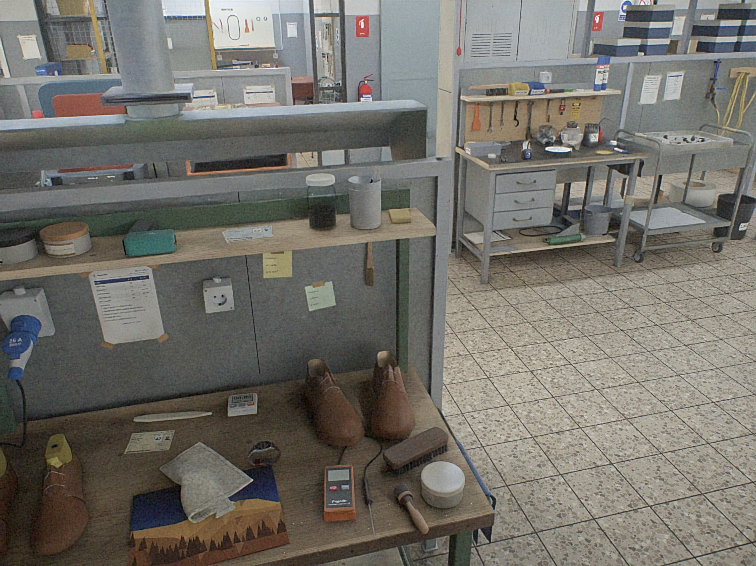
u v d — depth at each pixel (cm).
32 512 125.2
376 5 645.1
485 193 408.6
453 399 299.0
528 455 261.2
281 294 160.2
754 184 642.9
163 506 125.8
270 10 916.4
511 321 371.9
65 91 348.3
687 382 309.8
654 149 418.9
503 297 402.5
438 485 124.0
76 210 137.9
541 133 421.9
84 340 151.7
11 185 387.1
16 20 569.7
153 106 139.0
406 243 154.5
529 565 210.0
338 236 132.2
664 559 211.5
